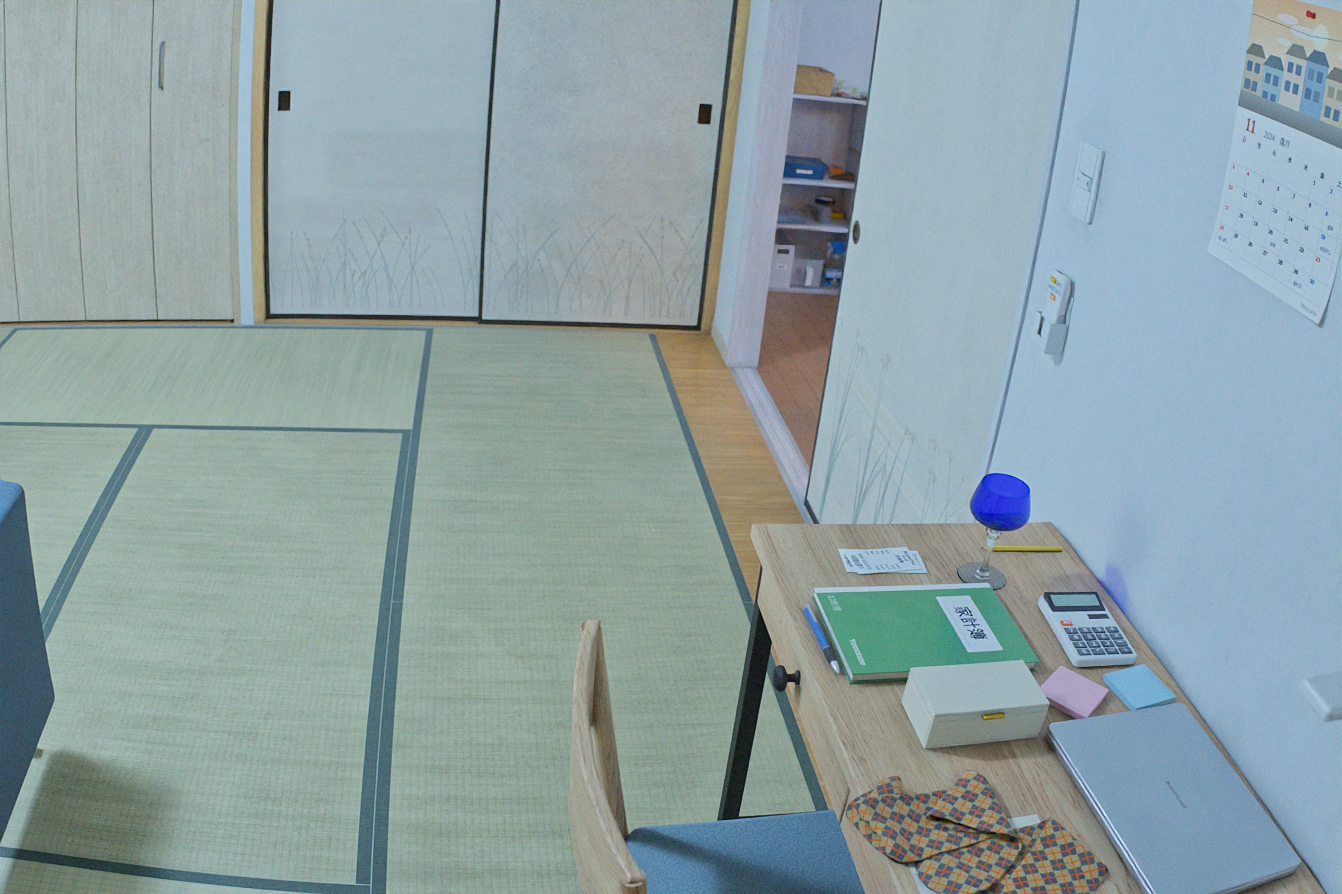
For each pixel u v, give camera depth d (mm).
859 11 4618
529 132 3828
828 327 4501
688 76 3829
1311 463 1082
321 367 3651
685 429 3503
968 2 2038
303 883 1708
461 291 4083
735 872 1347
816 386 3929
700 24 3747
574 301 4149
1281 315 1138
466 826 1906
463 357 3843
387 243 3948
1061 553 1596
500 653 2389
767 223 3784
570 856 1873
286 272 3923
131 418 3164
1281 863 980
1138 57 1415
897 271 2460
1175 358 1367
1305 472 1093
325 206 3840
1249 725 1161
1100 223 1554
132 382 3394
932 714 1159
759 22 3606
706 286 4200
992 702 1178
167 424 3157
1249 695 1168
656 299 4200
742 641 2527
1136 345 1464
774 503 3132
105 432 3061
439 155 3835
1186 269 1336
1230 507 1238
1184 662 1316
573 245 4049
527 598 2591
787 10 3451
